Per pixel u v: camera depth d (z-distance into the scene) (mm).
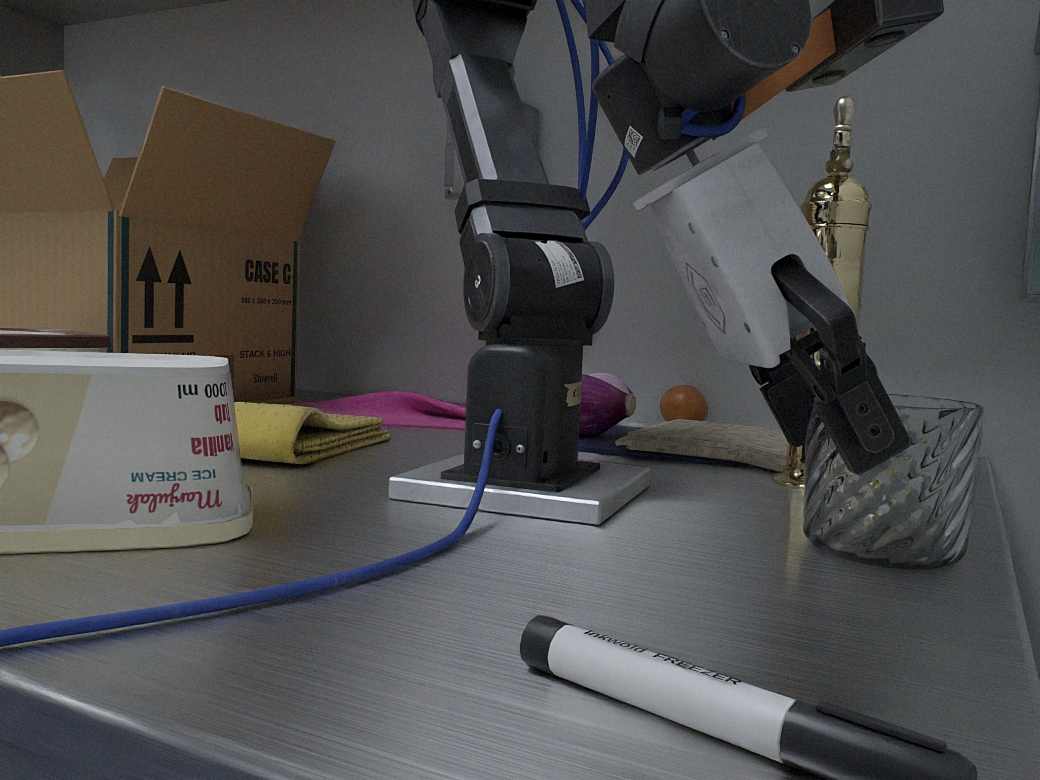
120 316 829
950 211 864
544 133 1051
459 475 545
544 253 554
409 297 1149
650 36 397
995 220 848
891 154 885
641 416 1017
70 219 843
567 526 501
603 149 1019
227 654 299
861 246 637
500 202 581
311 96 1201
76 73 1404
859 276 640
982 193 851
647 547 463
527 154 621
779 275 408
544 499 513
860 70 893
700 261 432
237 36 1253
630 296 1015
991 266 851
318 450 680
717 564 437
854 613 371
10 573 375
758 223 408
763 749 239
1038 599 849
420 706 266
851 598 391
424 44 1117
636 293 1011
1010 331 847
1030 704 287
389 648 311
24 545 402
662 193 429
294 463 637
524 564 422
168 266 876
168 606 326
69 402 409
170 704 261
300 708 262
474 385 540
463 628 333
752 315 411
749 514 554
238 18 1250
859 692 291
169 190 853
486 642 320
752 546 475
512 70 1061
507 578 398
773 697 244
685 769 236
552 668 288
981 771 242
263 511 505
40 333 745
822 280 410
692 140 424
